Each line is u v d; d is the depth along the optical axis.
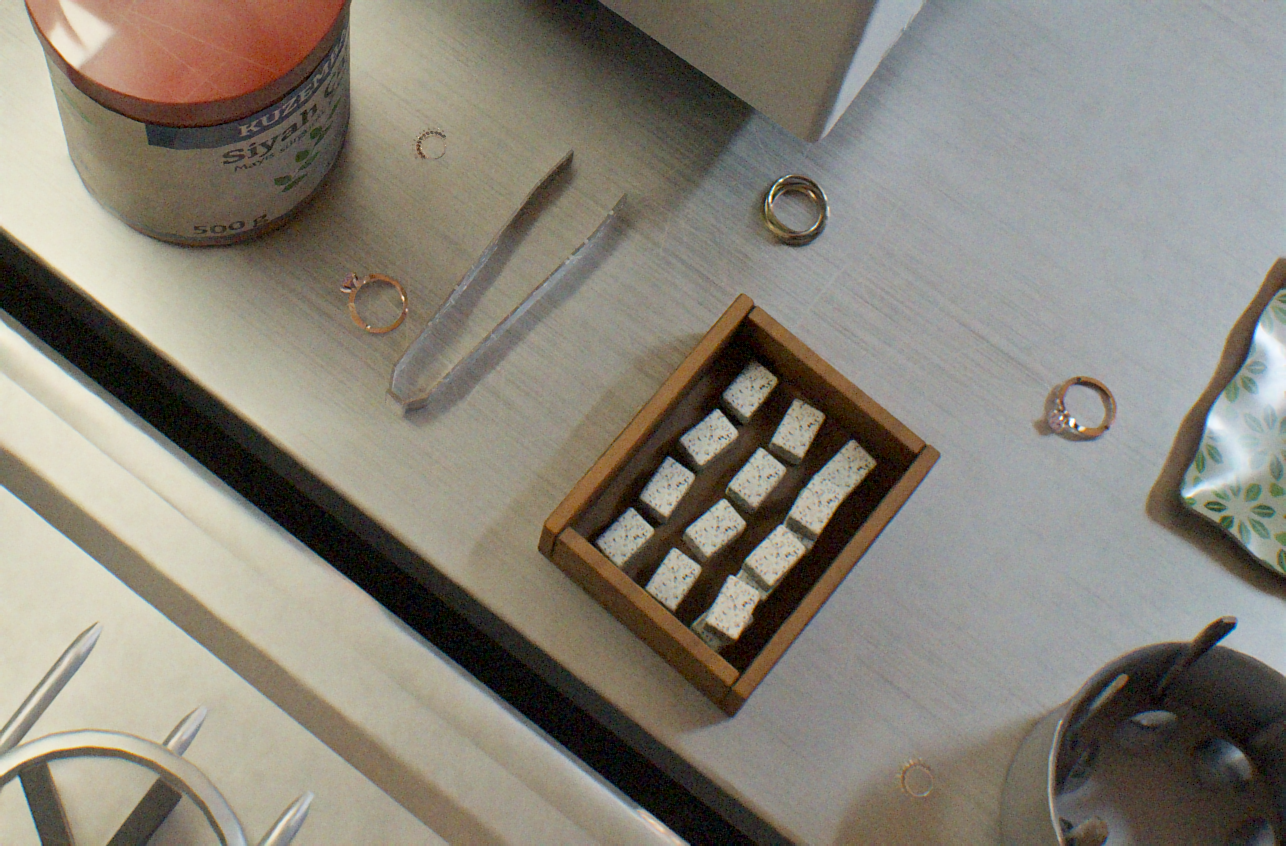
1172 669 0.814
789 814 0.852
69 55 0.818
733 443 0.895
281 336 0.919
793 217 0.941
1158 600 0.884
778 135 0.955
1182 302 0.930
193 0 0.827
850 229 0.940
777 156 0.951
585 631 0.877
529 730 0.859
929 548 0.891
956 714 0.867
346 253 0.933
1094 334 0.924
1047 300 0.929
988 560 0.889
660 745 0.867
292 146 0.878
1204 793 0.853
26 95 0.957
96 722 0.865
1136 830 0.848
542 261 0.933
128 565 0.884
